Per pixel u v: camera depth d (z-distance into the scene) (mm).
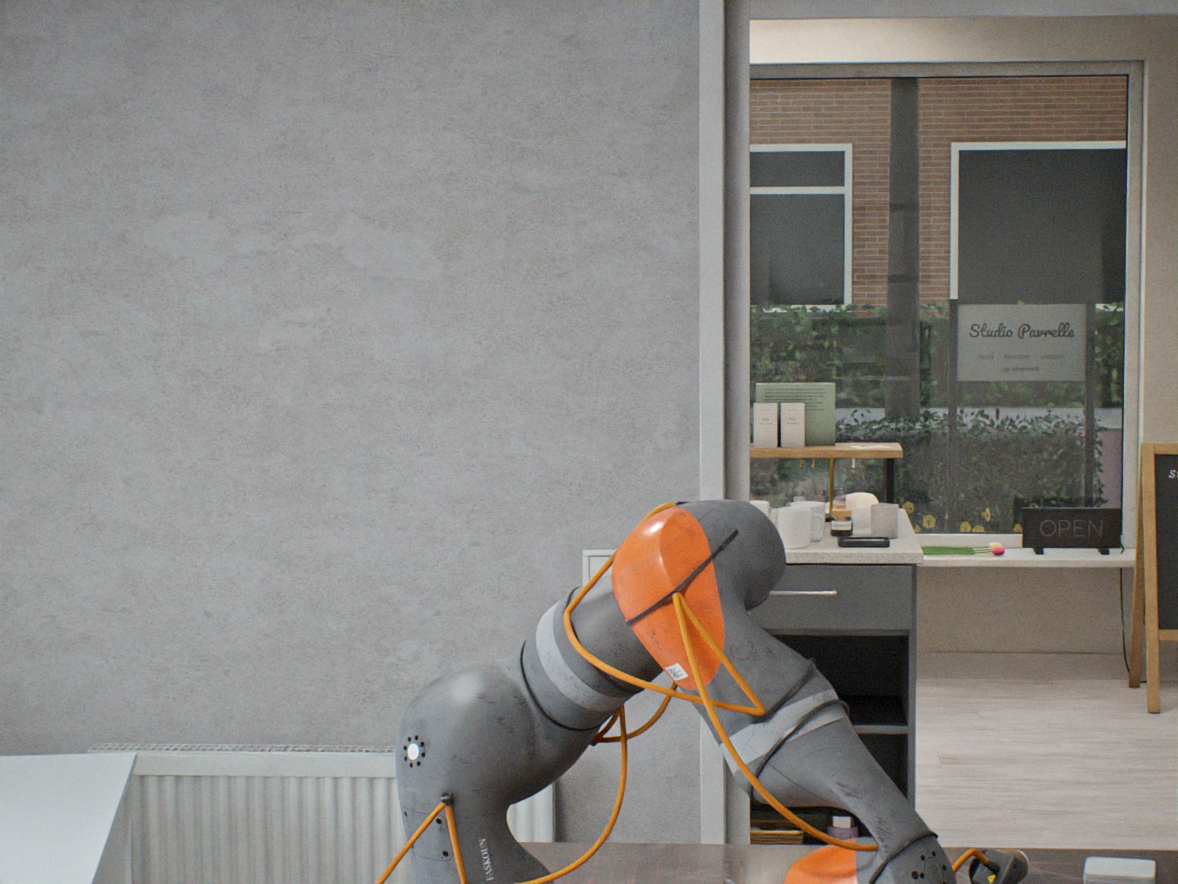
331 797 4712
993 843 7029
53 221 4753
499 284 4701
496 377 4717
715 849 3907
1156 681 8847
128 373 4768
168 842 4743
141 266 4748
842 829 6500
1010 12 4636
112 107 4725
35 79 4731
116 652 4819
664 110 4649
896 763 6838
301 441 4756
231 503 4776
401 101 4684
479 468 4735
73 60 4722
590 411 4710
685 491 4710
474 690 2931
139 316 4757
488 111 4674
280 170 4712
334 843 4719
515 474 4731
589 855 2883
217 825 4738
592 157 4667
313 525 4768
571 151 4669
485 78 4668
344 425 4747
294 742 4809
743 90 4685
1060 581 9464
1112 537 9387
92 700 4831
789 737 2621
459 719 2905
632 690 2819
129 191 4737
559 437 4719
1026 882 3706
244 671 4804
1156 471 8965
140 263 4748
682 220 4665
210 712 4816
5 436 4797
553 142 4670
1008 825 7235
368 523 4760
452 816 2896
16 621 4828
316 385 4744
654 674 2817
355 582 4772
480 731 2905
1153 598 8891
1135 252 9437
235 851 4740
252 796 4728
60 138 4737
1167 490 8952
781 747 2620
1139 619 9221
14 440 4796
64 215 4750
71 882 3718
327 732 4803
